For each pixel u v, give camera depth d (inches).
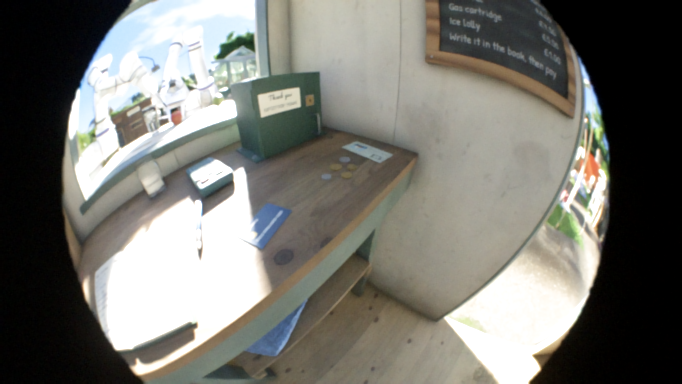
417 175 19.94
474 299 31.52
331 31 17.32
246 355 13.80
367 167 15.90
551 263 28.84
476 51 9.12
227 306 6.01
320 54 20.22
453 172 16.64
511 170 11.82
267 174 15.27
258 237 9.50
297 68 23.99
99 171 15.96
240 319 5.81
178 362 2.96
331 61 19.84
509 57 7.20
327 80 21.81
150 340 2.79
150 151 13.30
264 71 22.77
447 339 25.04
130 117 64.79
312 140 21.60
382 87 17.64
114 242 6.80
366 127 21.67
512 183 12.13
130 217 9.70
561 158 6.94
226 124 20.55
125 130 64.34
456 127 14.41
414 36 12.35
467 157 14.87
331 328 31.03
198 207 10.91
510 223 13.40
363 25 14.67
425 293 27.88
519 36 5.21
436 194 19.19
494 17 5.86
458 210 17.88
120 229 8.18
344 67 19.22
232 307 6.02
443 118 14.93
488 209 15.06
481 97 11.33
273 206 11.73
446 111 14.39
